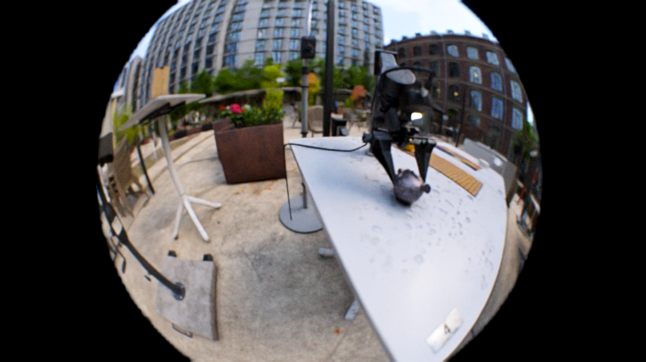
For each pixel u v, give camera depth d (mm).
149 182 1015
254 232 992
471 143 1071
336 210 215
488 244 94
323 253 819
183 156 2581
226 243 848
